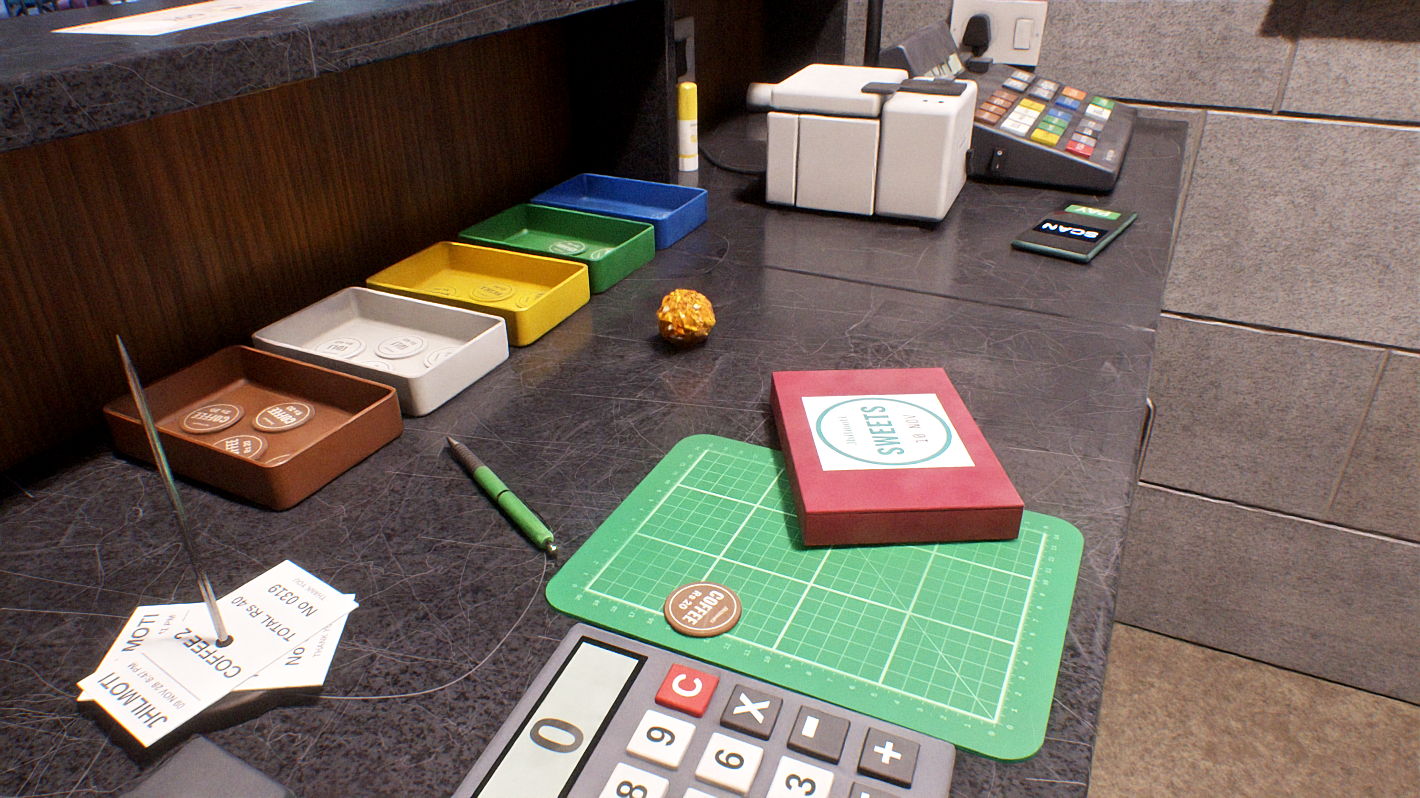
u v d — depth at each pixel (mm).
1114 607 463
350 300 737
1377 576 1490
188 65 470
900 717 399
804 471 517
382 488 553
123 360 354
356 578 484
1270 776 1440
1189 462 1537
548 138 1015
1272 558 1550
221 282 687
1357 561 1492
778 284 814
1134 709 1555
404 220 844
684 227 910
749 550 497
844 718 379
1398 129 1220
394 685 420
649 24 955
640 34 965
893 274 832
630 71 988
